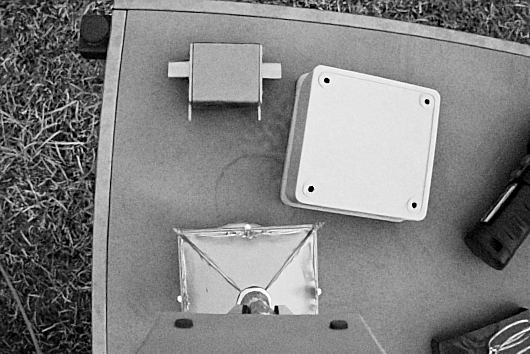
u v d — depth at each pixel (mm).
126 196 400
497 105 441
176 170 405
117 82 401
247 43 385
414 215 377
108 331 396
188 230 325
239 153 412
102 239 397
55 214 967
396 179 376
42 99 966
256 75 385
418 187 378
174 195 405
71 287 967
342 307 420
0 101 955
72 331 960
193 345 157
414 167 378
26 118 962
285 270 320
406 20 1060
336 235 420
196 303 319
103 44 406
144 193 402
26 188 960
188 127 407
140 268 400
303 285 327
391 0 1057
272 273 316
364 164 373
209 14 411
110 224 398
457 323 433
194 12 411
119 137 400
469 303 434
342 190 371
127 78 402
